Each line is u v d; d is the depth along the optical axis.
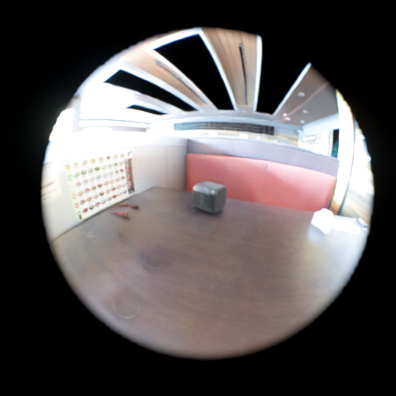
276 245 0.298
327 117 2.609
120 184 0.479
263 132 6.374
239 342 0.088
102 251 0.224
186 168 1.047
